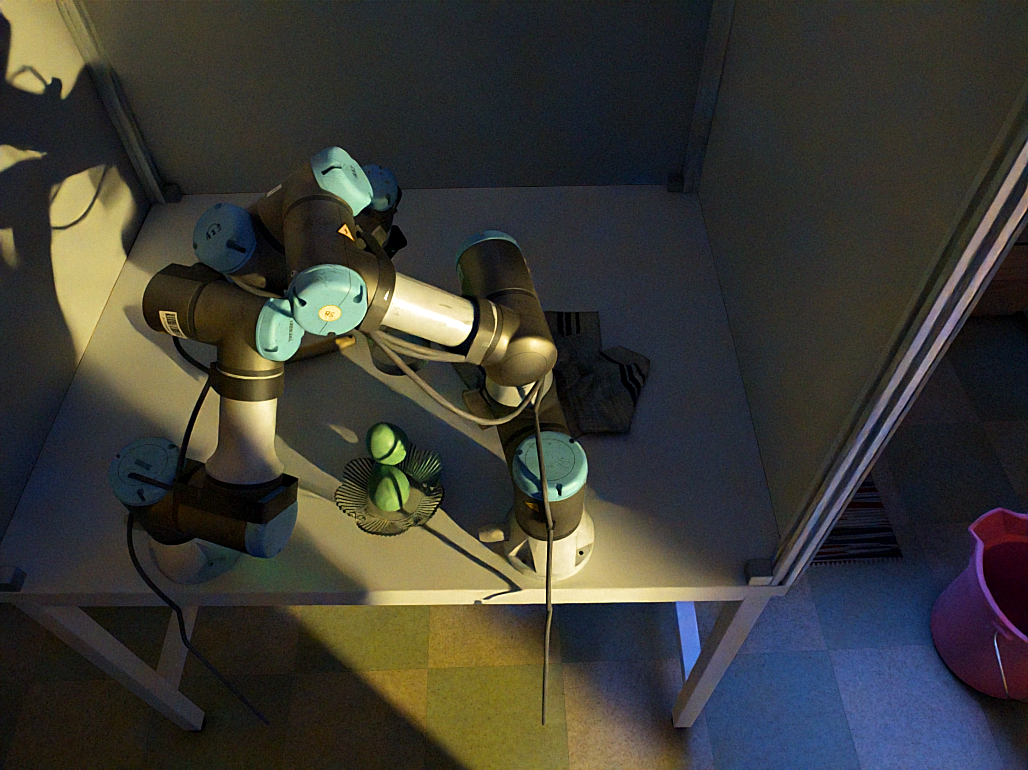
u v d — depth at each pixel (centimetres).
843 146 83.8
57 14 124.0
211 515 90.1
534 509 93.0
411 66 136.3
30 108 117.1
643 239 146.3
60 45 124.9
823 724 164.4
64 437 120.3
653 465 115.1
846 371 84.2
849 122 82.1
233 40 132.1
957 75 61.2
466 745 163.5
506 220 150.5
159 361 129.8
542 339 74.6
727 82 130.5
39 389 118.8
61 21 125.1
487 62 135.8
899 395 69.9
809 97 93.4
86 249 132.4
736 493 111.8
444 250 145.5
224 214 69.8
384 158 151.5
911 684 169.1
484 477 114.4
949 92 62.5
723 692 169.1
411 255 144.8
